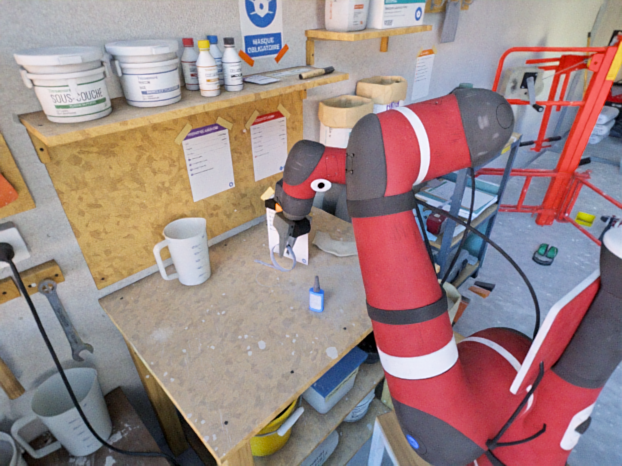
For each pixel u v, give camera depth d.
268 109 1.171
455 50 1.867
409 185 0.446
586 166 3.765
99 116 0.715
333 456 1.347
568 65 2.340
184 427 1.440
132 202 0.977
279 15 1.079
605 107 4.324
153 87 0.763
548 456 0.601
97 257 0.969
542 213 2.644
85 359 1.077
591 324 0.469
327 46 1.258
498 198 2.044
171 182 1.034
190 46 0.871
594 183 3.438
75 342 0.958
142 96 0.769
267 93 0.916
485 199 1.959
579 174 2.413
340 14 1.080
